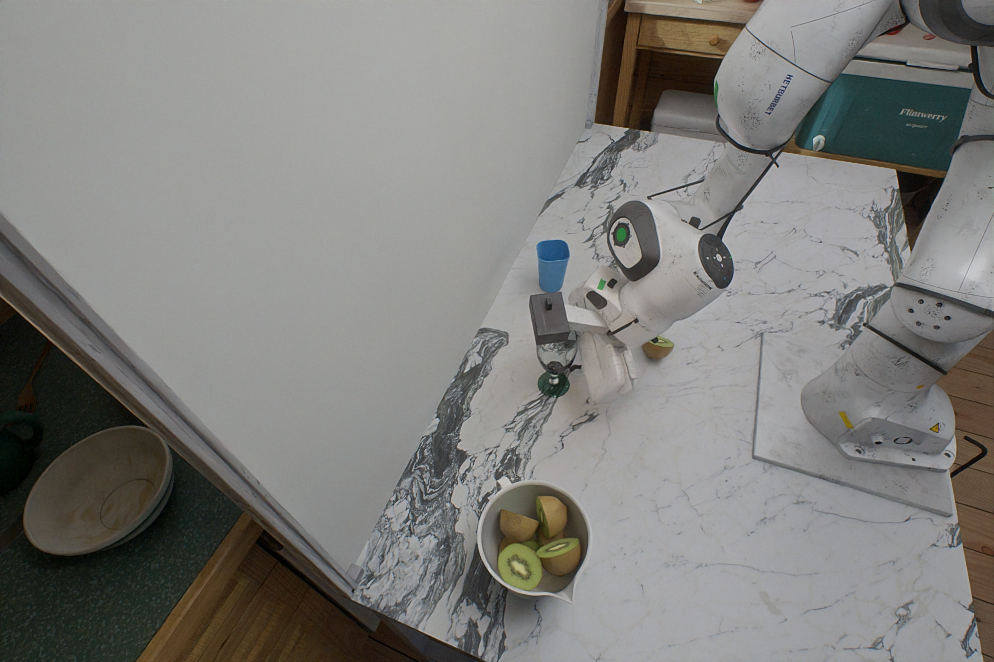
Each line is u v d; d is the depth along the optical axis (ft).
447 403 3.005
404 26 1.690
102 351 0.947
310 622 3.064
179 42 0.997
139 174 0.990
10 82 0.770
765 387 2.944
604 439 2.818
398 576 2.407
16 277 0.786
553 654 2.183
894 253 3.664
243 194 1.241
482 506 2.605
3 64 0.757
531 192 3.713
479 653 2.196
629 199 4.187
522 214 3.638
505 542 2.318
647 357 3.162
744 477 2.649
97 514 2.028
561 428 2.871
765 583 2.327
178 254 1.115
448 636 2.241
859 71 5.555
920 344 2.188
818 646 2.165
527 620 2.269
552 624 2.255
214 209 1.173
